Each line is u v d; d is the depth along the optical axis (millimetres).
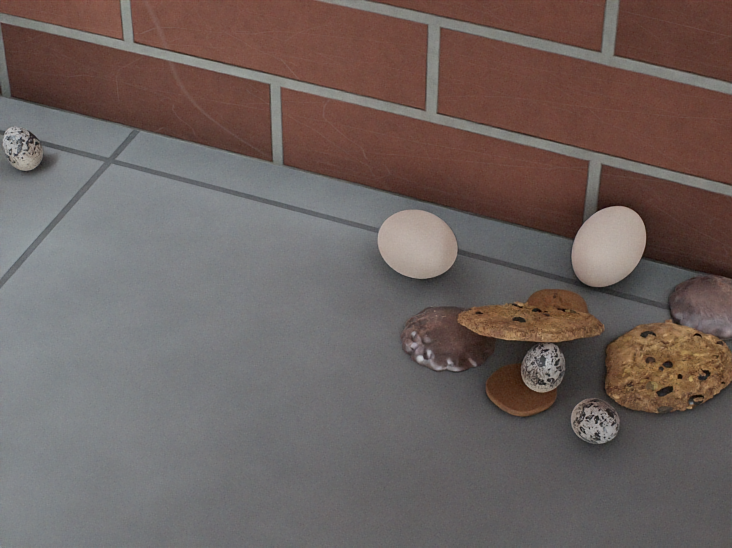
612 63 1017
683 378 1003
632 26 995
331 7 1075
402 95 1097
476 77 1064
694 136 1026
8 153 1158
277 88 1135
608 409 957
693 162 1038
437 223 1063
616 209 1065
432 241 1054
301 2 1082
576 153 1070
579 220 1103
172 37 1143
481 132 1090
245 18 1108
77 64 1194
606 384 1004
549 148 1076
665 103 1020
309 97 1129
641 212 1078
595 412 955
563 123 1060
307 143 1155
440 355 1020
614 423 953
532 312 1016
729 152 1023
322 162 1160
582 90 1038
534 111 1063
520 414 987
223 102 1162
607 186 1076
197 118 1181
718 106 1006
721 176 1036
